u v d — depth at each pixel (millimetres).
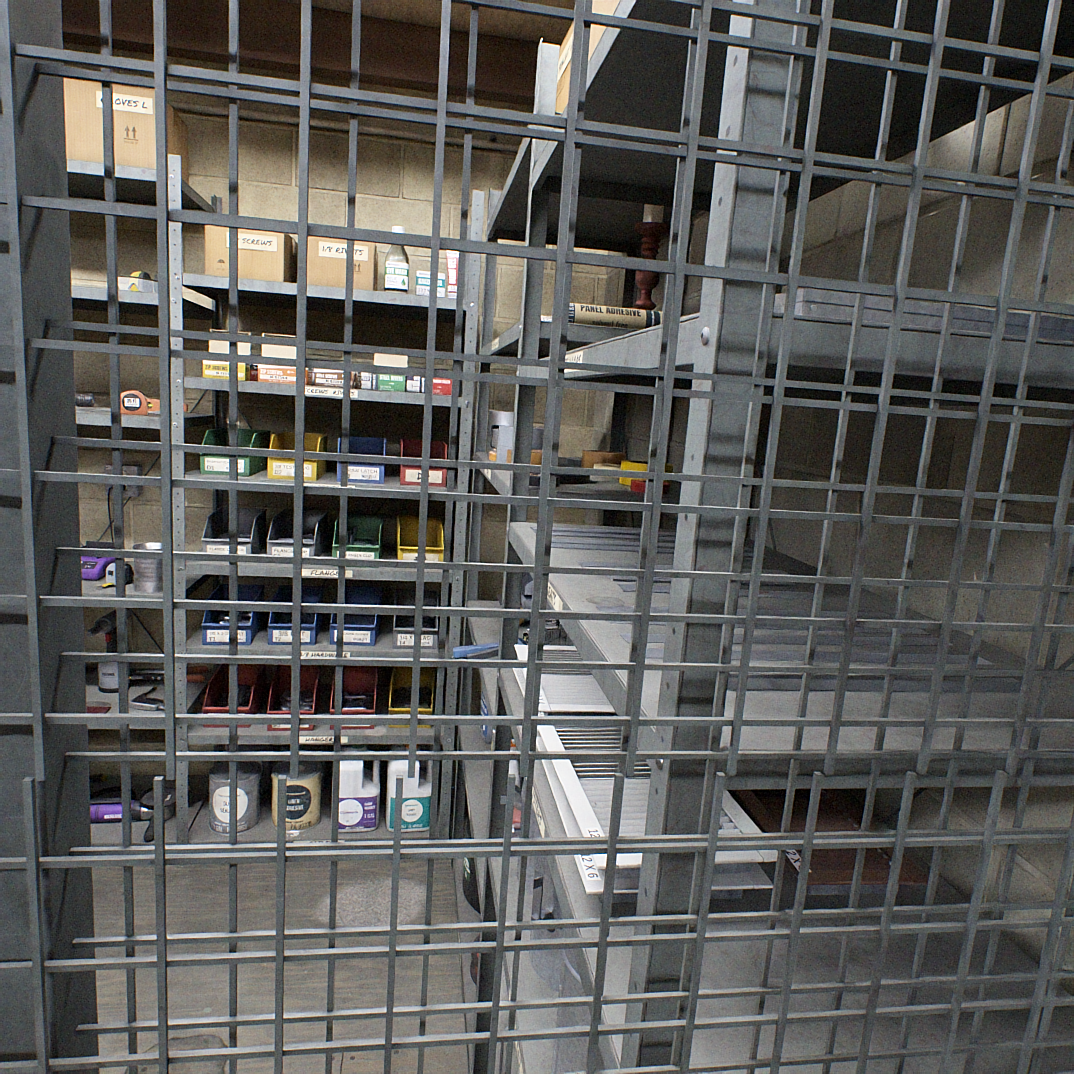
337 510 2745
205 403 2611
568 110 295
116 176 2031
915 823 965
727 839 425
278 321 2596
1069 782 555
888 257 1070
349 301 345
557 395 368
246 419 2612
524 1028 1063
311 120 2468
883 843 385
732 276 320
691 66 349
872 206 374
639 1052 538
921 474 405
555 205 1875
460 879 2316
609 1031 381
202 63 2419
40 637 304
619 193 1315
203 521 2681
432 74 2520
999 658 759
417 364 2695
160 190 279
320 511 2588
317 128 2503
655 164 1195
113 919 2153
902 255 328
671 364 319
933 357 477
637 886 761
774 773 516
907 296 333
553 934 1128
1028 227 825
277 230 290
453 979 2023
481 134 2583
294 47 2445
